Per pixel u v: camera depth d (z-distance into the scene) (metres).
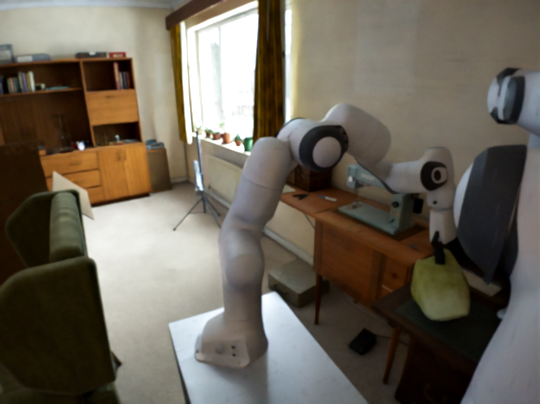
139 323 2.008
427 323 0.943
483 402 0.203
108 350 0.872
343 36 1.857
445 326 0.926
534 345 0.170
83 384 0.849
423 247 1.374
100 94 3.602
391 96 1.685
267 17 2.109
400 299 1.056
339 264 1.652
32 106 3.503
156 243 3.034
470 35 1.270
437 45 1.406
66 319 0.771
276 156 0.714
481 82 1.286
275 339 0.978
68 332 0.784
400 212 1.469
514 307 0.202
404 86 1.606
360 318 2.050
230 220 0.816
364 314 2.085
